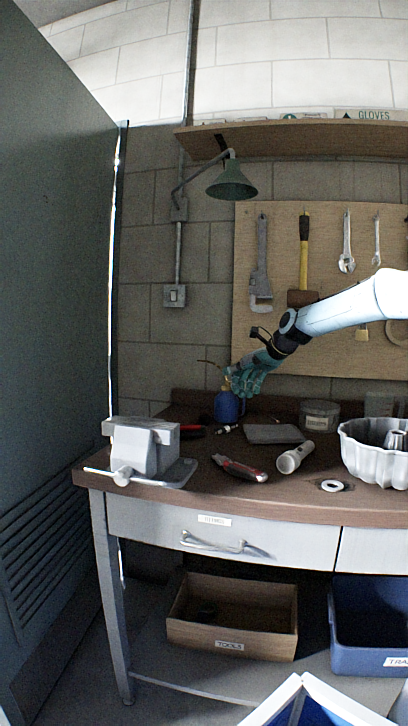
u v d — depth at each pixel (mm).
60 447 1012
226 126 957
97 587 1216
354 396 1163
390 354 1102
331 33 1029
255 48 1104
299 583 1219
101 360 1295
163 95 1209
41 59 712
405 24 953
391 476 598
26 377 844
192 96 1183
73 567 1037
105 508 729
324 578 1249
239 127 954
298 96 1094
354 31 1007
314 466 758
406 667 722
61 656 898
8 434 770
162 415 1143
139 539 707
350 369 1138
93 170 1104
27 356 846
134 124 1249
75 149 970
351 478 690
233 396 1091
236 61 1128
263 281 1125
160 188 1251
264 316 1189
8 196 712
